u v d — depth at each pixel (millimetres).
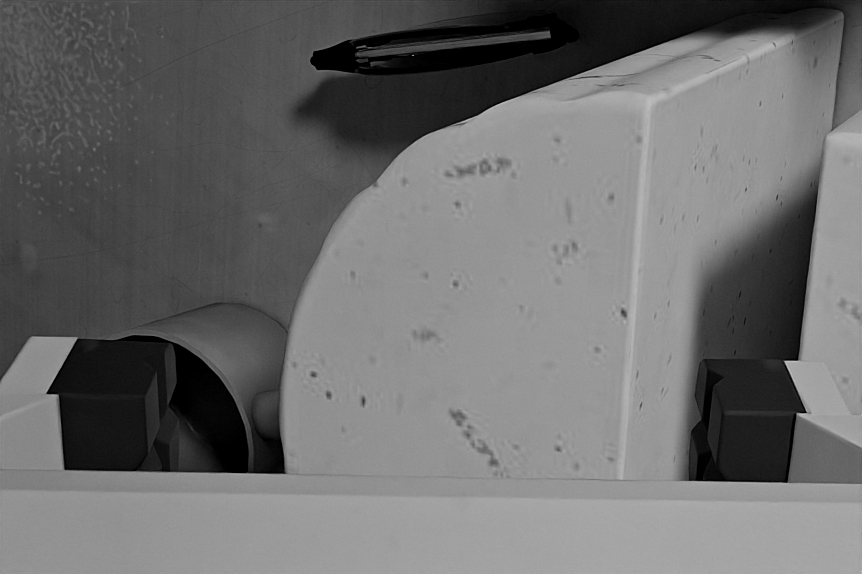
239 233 401
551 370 241
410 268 244
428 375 249
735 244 281
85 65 400
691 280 259
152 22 389
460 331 244
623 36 351
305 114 383
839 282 222
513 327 241
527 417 245
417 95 372
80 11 395
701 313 268
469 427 249
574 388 241
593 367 239
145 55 393
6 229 425
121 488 119
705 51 267
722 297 279
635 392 241
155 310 417
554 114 228
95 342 165
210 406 418
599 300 235
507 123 230
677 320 255
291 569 111
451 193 237
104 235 415
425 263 242
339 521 118
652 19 347
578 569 115
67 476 121
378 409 254
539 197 233
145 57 393
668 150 234
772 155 294
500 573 114
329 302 250
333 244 247
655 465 259
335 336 252
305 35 377
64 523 114
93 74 400
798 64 300
